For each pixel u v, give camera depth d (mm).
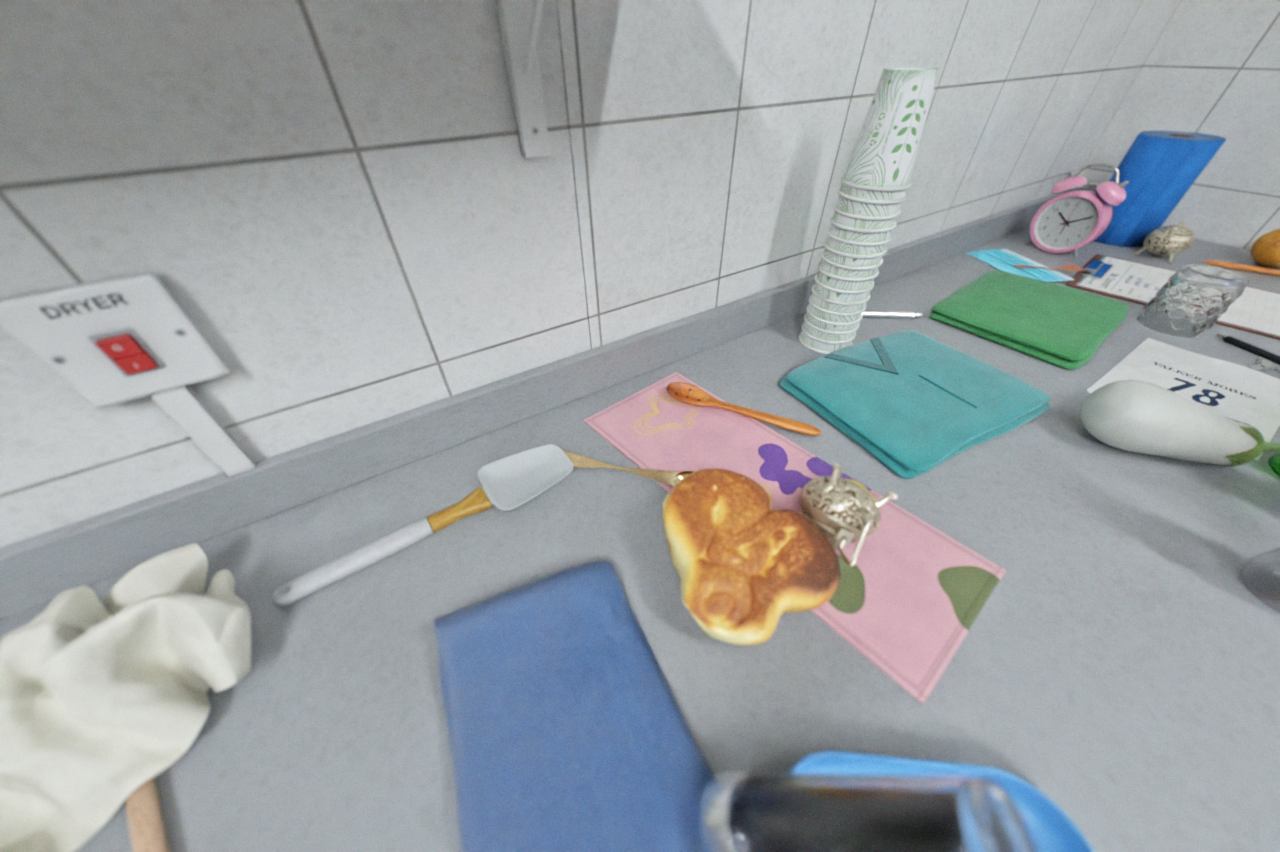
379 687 332
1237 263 904
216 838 270
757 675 335
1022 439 524
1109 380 607
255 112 306
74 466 361
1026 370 629
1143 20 873
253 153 316
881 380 579
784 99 530
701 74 459
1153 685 326
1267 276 855
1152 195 912
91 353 315
